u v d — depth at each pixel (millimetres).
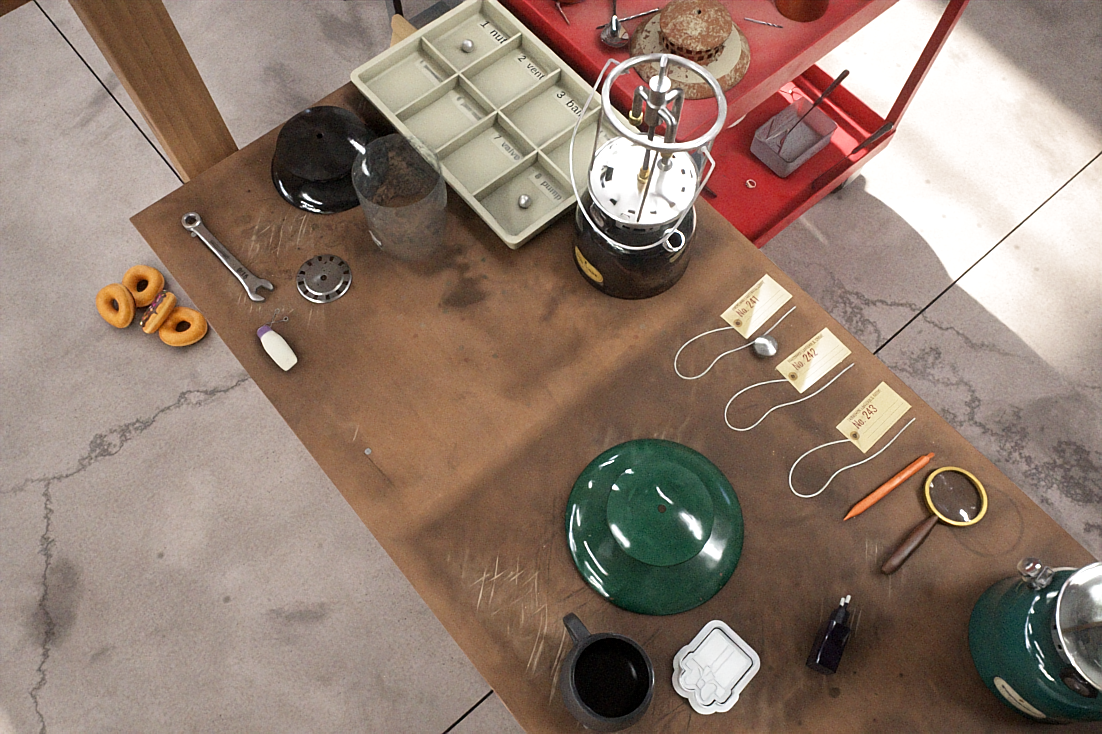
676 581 967
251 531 1814
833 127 2009
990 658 918
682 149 875
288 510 1832
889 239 2095
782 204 1926
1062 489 1852
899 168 2177
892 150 2198
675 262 1073
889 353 1976
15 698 1685
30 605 1754
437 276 1142
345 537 1809
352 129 1165
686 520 942
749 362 1094
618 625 967
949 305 2025
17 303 2024
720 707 930
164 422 1909
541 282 1138
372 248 1158
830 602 977
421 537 1006
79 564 1787
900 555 981
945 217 2120
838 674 947
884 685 943
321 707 1679
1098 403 1929
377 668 1707
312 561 1790
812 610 974
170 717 1672
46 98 2260
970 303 2027
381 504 1021
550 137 1225
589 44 1303
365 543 1804
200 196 1190
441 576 988
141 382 1946
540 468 1038
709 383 1082
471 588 983
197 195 1191
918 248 2085
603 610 974
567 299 1128
